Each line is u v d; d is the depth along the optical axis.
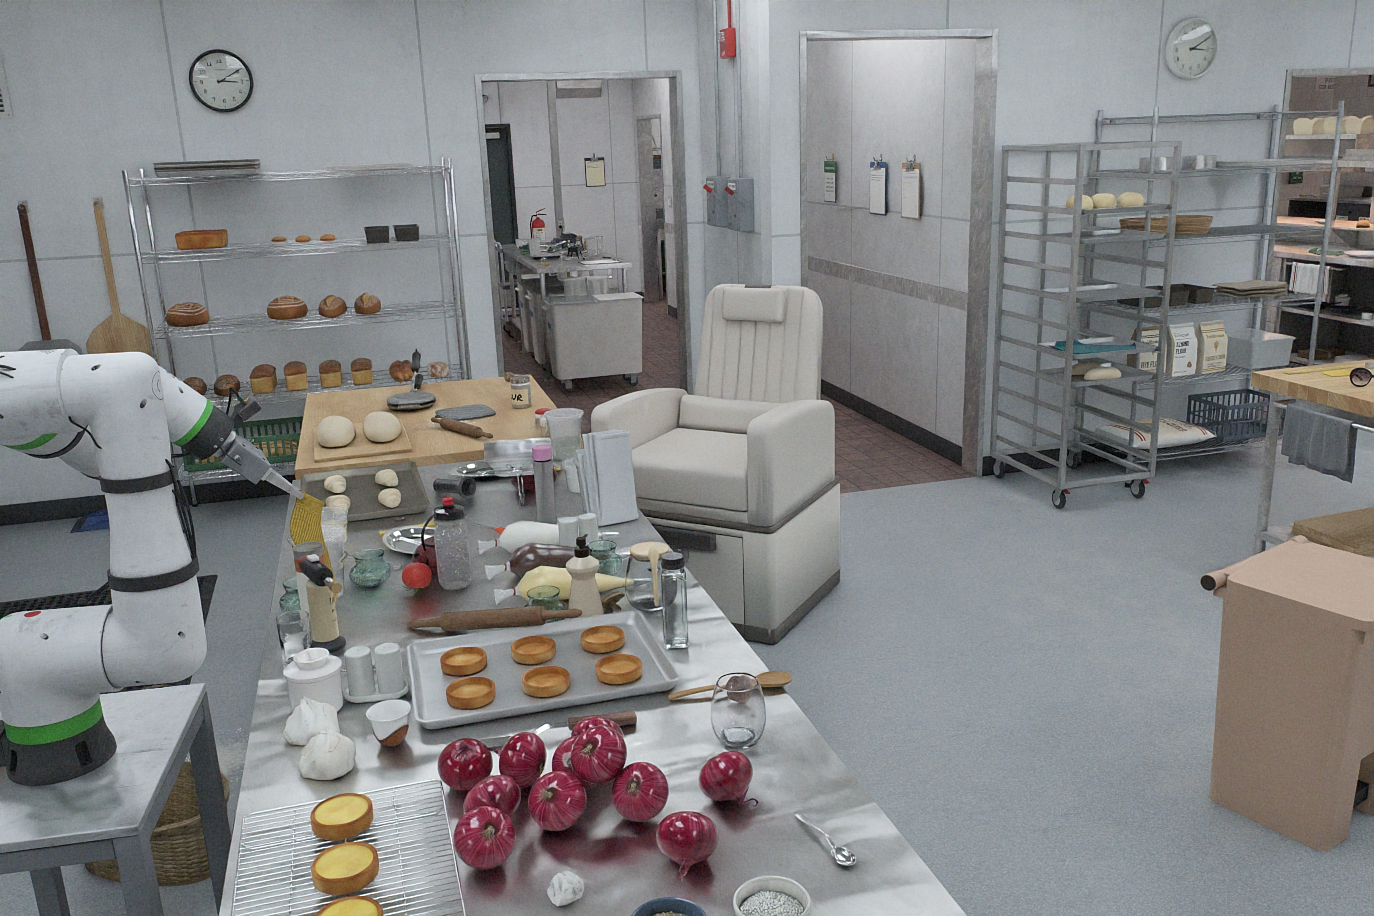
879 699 3.812
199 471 6.164
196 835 2.943
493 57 6.044
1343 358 7.816
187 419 2.118
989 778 3.327
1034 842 3.023
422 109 6.011
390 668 1.993
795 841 1.565
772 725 1.874
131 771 1.778
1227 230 5.975
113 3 5.500
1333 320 8.306
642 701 1.969
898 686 3.896
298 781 1.758
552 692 1.985
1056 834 3.054
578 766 1.619
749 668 2.077
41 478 5.953
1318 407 4.131
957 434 6.415
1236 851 2.956
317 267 6.067
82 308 5.802
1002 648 4.152
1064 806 3.178
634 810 1.594
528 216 12.775
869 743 3.540
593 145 12.775
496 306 6.375
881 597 4.643
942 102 6.177
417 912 1.447
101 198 5.695
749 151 5.700
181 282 5.900
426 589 2.501
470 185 6.178
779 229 5.528
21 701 1.718
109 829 1.628
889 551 5.147
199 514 6.026
